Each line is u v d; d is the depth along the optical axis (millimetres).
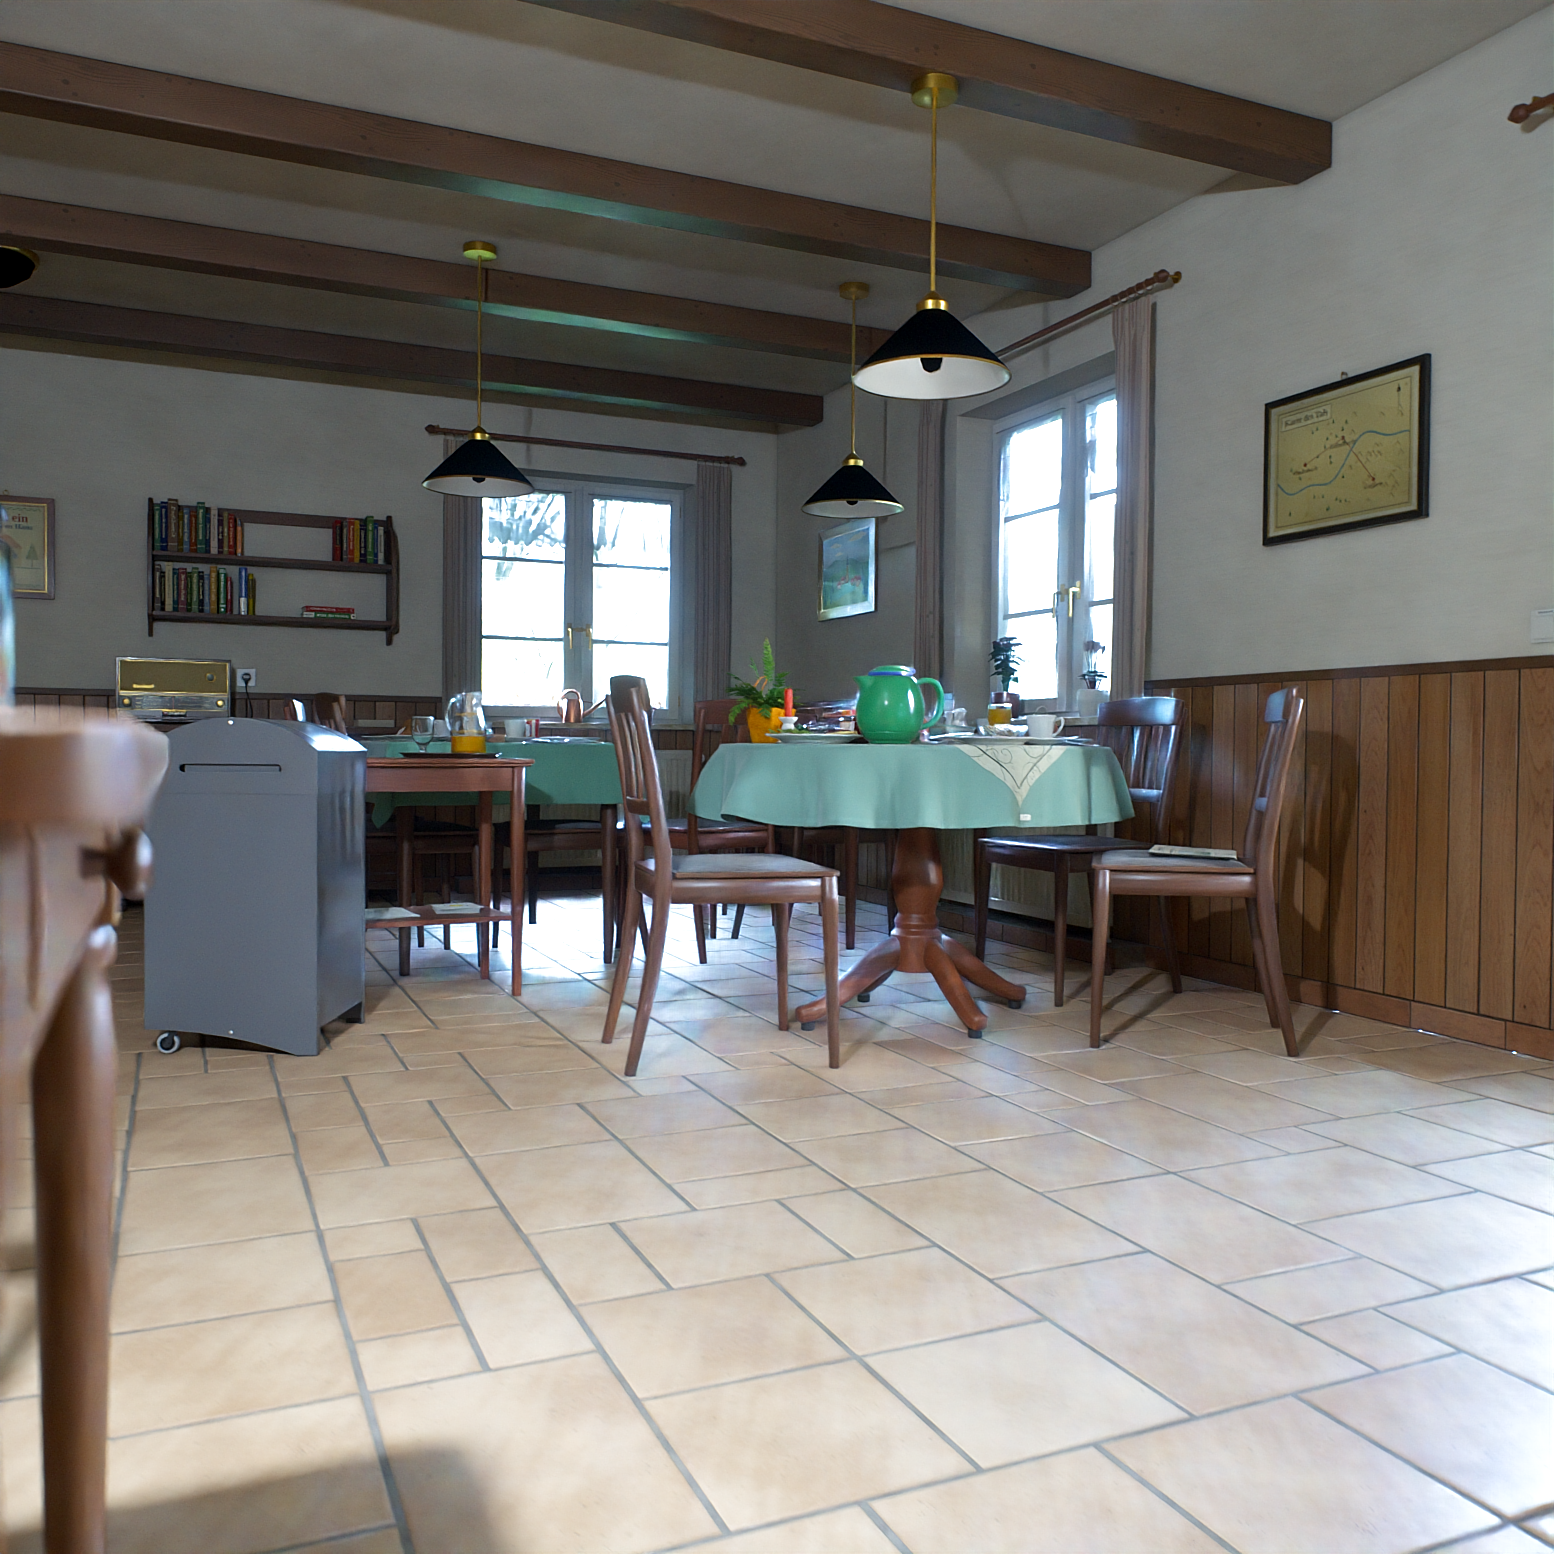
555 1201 2178
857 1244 2001
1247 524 4163
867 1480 1357
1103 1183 2299
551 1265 1910
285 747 3157
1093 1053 3274
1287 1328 1723
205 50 3509
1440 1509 1314
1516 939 3318
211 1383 1550
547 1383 1558
